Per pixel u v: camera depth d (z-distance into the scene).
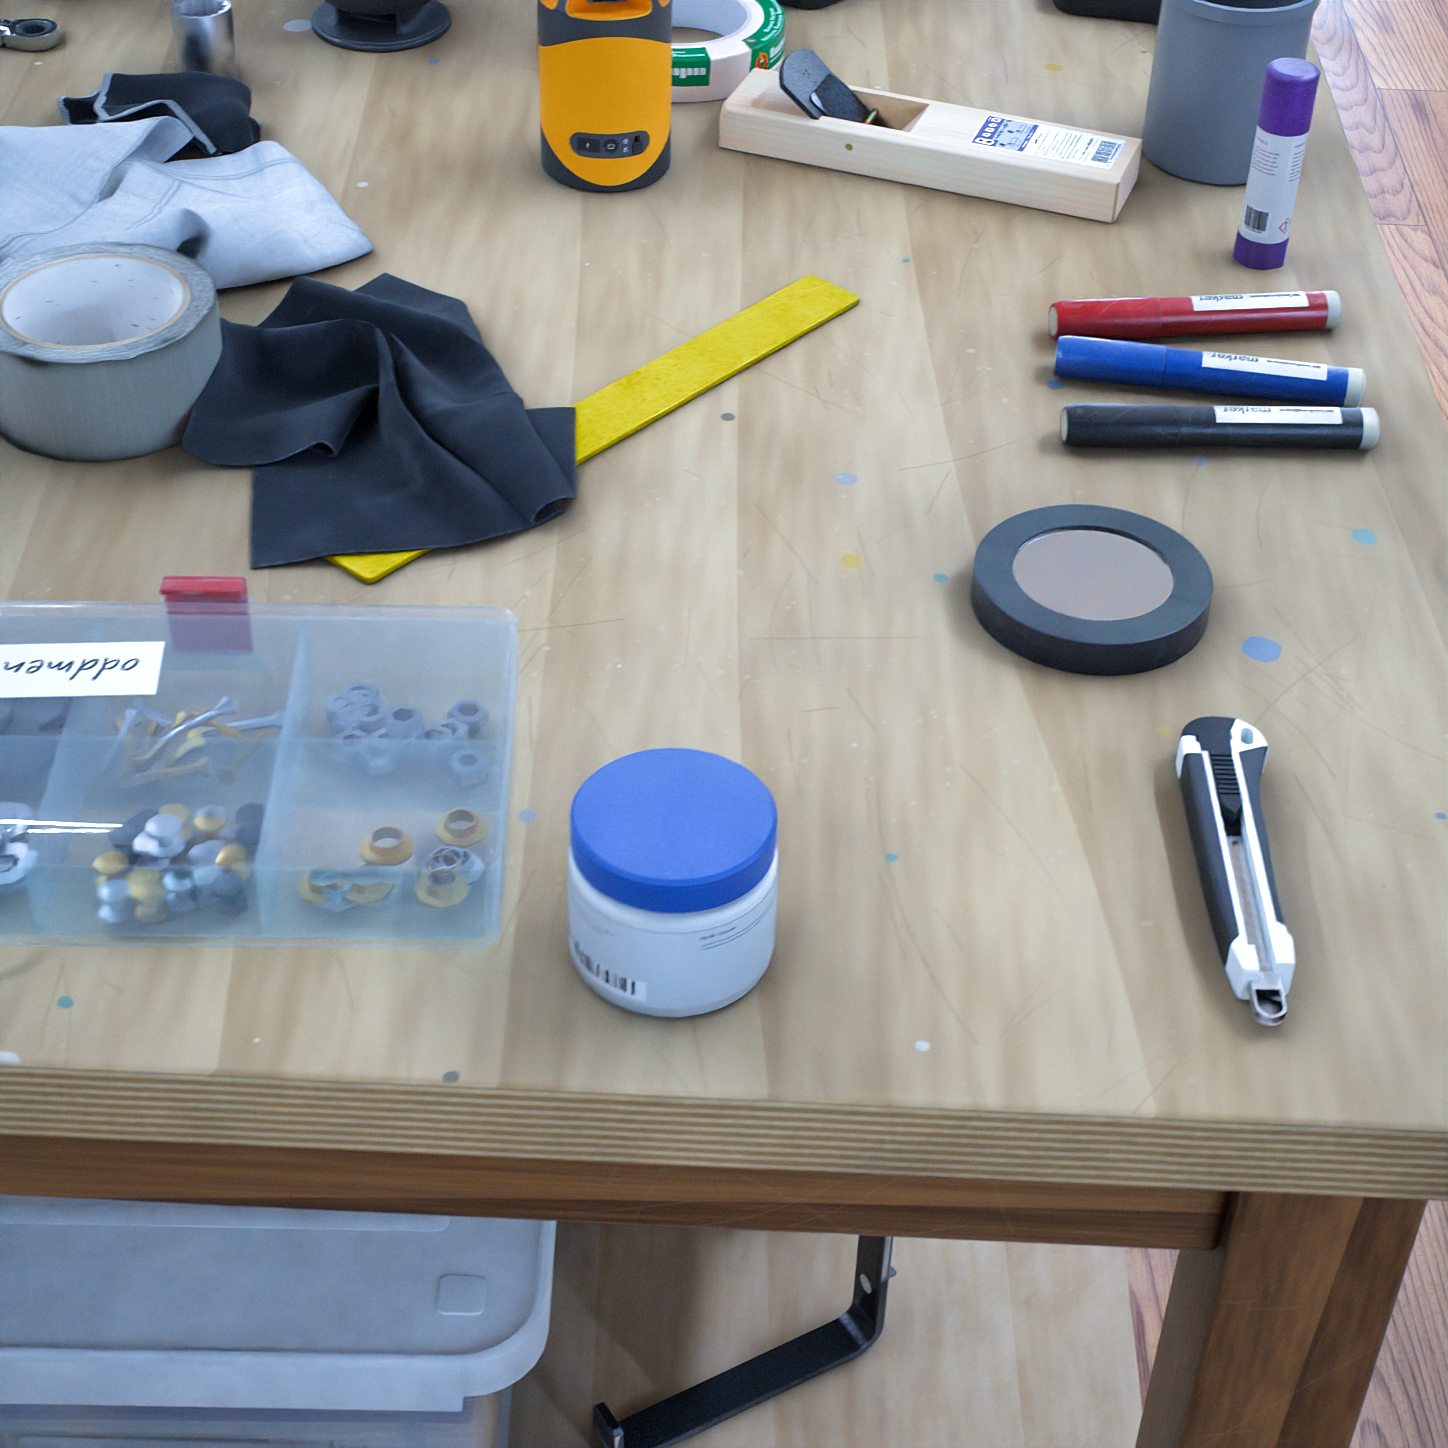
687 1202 0.921
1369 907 0.850
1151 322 1.130
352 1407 1.131
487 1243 1.181
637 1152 0.794
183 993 0.804
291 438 1.043
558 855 0.860
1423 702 0.939
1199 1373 0.958
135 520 1.009
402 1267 1.169
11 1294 1.151
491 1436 1.389
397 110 1.304
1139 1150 0.785
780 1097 0.777
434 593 0.976
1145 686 0.942
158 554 0.991
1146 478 1.052
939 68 1.361
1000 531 0.992
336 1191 0.924
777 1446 1.388
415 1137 0.794
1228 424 1.059
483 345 1.094
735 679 0.939
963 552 1.007
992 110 1.322
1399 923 0.845
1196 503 1.039
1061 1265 1.492
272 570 0.985
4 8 1.390
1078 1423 1.405
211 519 1.011
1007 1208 0.916
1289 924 0.843
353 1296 1.155
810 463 1.054
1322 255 1.208
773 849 0.786
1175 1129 0.778
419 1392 1.129
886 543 1.010
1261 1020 0.799
